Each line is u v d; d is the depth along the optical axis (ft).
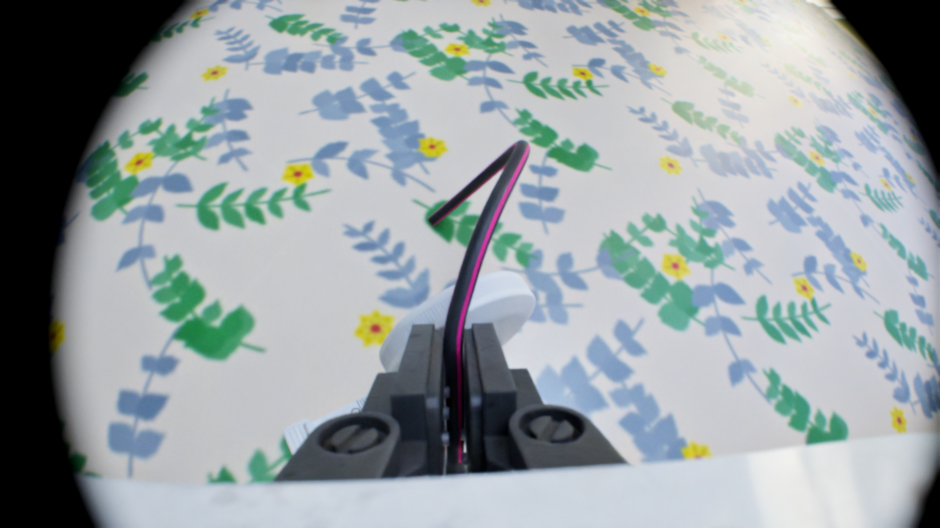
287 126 0.623
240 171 0.571
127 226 0.501
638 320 0.586
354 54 0.729
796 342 0.626
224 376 0.449
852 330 0.665
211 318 0.474
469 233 0.596
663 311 0.601
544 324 0.555
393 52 0.749
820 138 0.930
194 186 0.547
